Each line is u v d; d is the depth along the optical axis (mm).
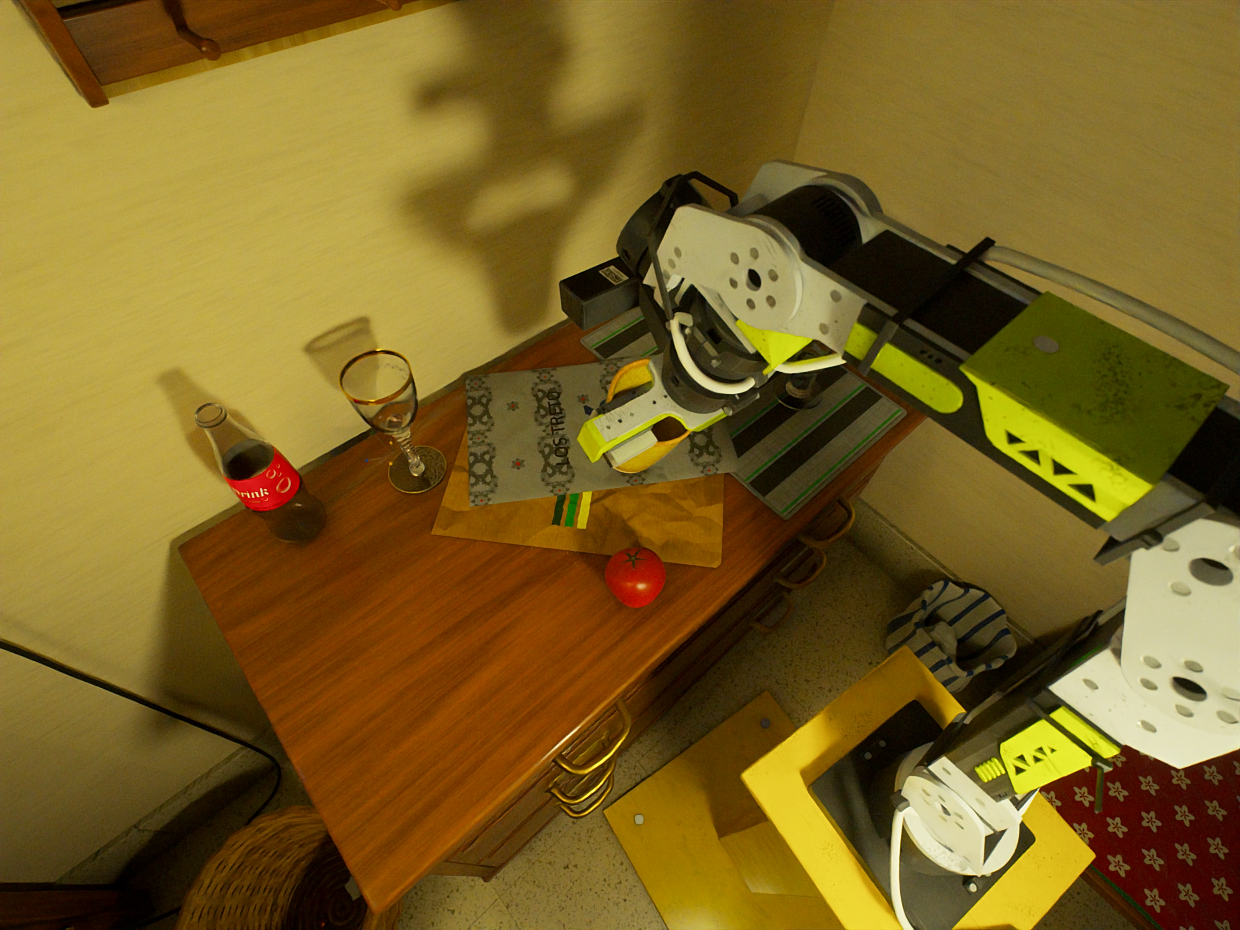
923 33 818
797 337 352
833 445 798
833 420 822
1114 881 754
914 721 594
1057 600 1157
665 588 683
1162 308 782
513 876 1124
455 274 736
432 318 756
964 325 258
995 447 250
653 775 1214
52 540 610
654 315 436
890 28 845
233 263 557
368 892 520
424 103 581
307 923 1072
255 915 1004
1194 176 692
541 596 673
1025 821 563
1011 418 236
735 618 1004
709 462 774
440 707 605
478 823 556
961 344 252
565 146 724
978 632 1303
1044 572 1145
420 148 606
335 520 716
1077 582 1102
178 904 1085
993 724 351
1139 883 751
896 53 857
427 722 597
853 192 301
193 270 538
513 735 593
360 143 565
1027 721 327
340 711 600
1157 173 715
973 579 1294
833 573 1485
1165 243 744
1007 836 483
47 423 538
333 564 686
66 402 538
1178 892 749
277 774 1204
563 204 781
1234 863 769
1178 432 222
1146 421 225
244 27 439
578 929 1084
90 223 468
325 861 1122
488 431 793
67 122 424
